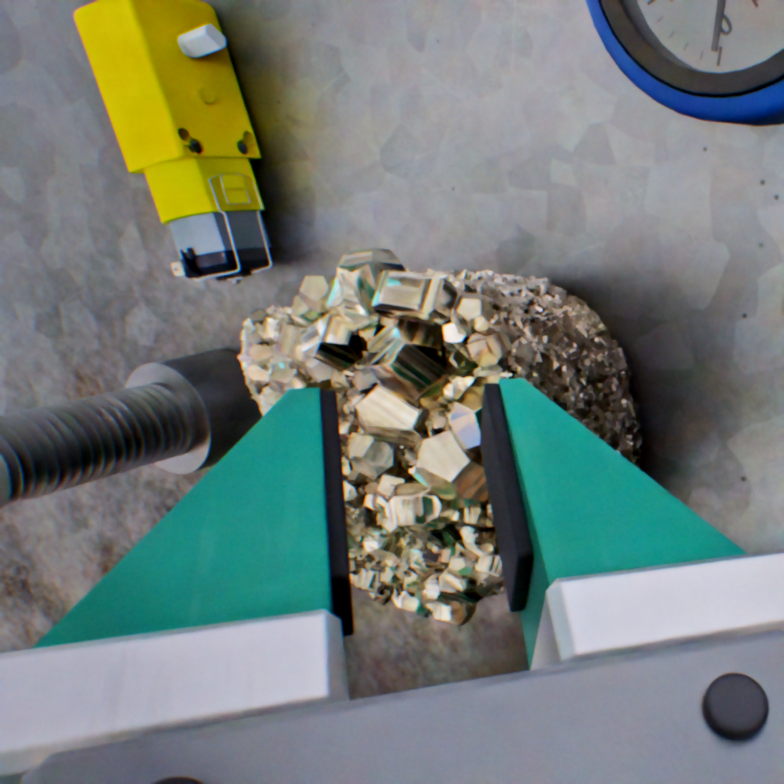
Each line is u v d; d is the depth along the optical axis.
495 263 0.223
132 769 0.072
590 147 0.206
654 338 0.212
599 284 0.214
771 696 0.089
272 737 0.076
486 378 0.164
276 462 0.115
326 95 0.228
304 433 0.119
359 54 0.222
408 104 0.220
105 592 0.098
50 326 0.287
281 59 0.230
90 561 0.311
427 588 0.191
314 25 0.224
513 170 0.215
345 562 0.111
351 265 0.163
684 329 0.209
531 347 0.174
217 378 0.249
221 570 0.102
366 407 0.173
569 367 0.190
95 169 0.263
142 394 0.239
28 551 0.322
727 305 0.204
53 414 0.219
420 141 0.222
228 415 0.248
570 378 0.186
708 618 0.108
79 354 0.286
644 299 0.211
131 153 0.226
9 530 0.322
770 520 0.214
